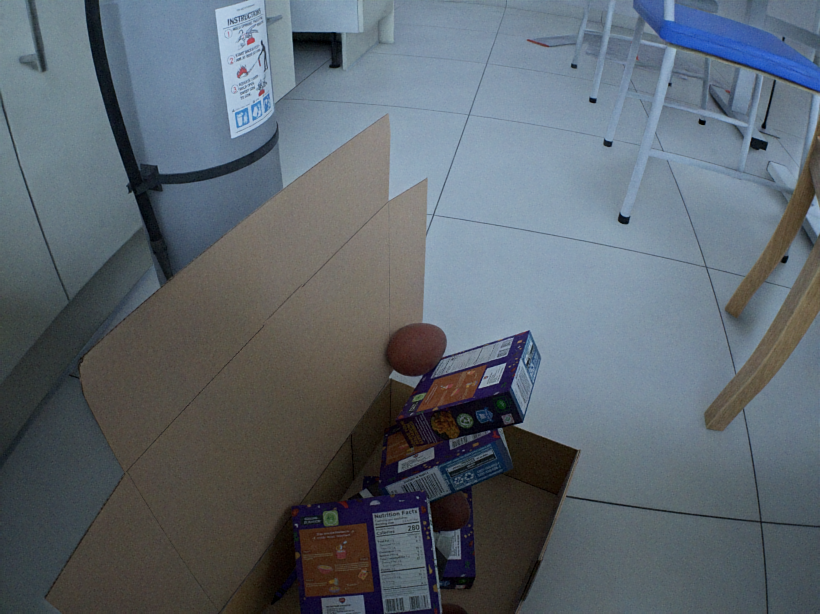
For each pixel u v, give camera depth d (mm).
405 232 600
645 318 912
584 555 606
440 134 1472
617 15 2800
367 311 574
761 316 906
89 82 678
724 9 2497
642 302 943
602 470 694
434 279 1002
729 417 693
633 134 1523
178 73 535
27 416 761
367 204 499
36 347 765
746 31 946
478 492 682
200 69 541
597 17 2856
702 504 635
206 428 384
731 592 534
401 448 600
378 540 497
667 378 806
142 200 614
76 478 702
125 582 339
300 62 2040
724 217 1175
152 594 372
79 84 659
